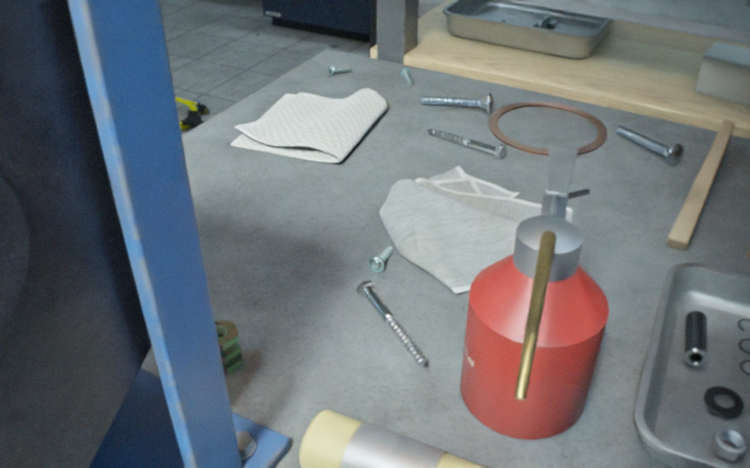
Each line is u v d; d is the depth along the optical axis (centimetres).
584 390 38.9
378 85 80.8
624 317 48.3
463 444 39.7
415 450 35.2
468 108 75.7
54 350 25.1
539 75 83.2
